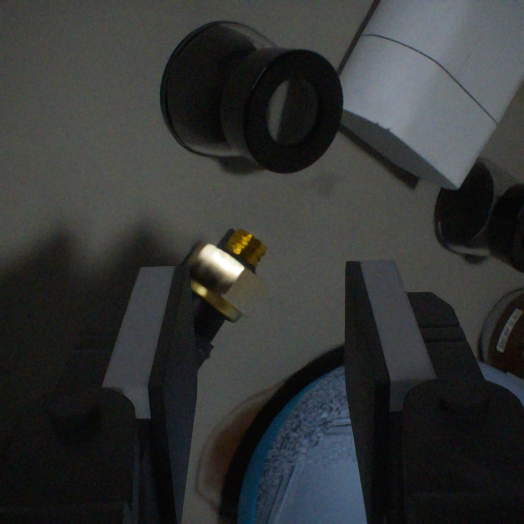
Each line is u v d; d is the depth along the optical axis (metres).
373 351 0.098
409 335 0.102
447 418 0.083
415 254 0.388
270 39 0.297
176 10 0.270
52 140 0.259
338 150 0.336
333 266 0.357
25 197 0.260
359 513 0.286
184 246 0.305
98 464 0.078
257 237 0.325
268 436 0.337
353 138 0.339
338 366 0.381
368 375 0.099
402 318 0.106
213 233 0.311
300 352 0.362
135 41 0.265
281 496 0.307
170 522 0.100
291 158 0.266
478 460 0.077
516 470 0.075
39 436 0.082
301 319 0.356
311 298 0.355
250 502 0.325
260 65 0.250
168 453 0.096
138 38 0.265
